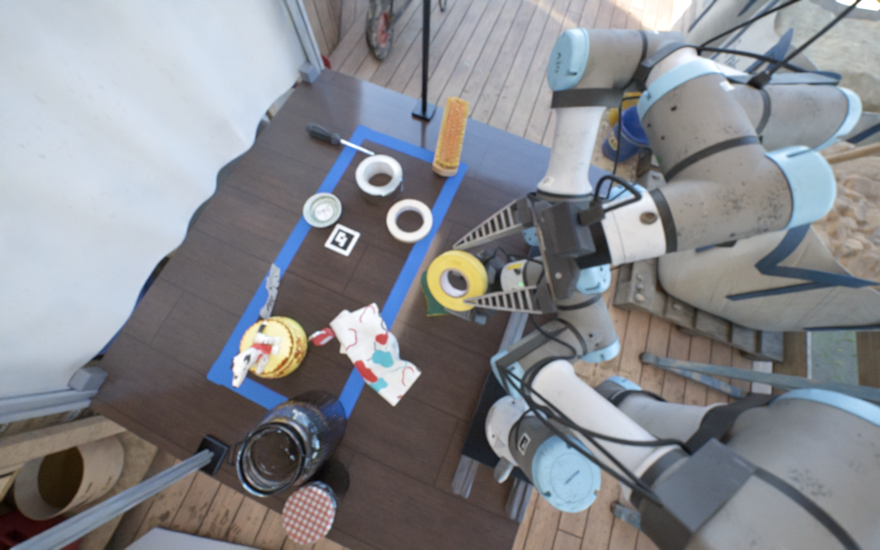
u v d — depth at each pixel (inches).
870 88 42.88
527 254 26.03
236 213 26.04
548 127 75.50
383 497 20.20
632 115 67.82
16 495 36.61
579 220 8.16
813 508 5.32
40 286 16.88
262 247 25.20
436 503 20.22
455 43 83.33
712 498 6.03
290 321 21.42
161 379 21.76
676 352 59.73
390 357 21.12
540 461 13.08
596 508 50.91
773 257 34.97
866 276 34.00
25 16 12.57
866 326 37.88
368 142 28.81
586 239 8.17
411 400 22.17
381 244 25.73
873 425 5.91
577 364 58.28
